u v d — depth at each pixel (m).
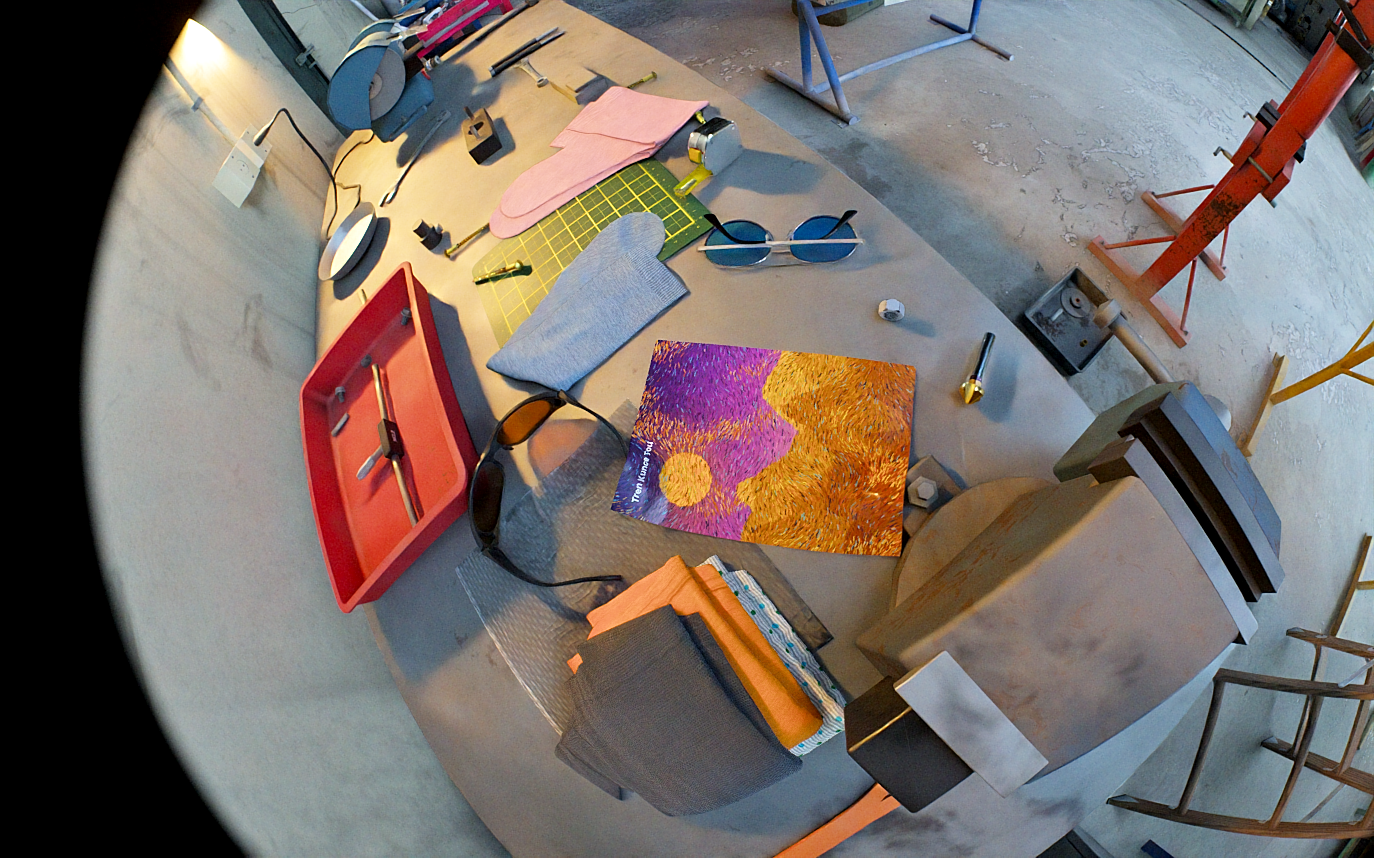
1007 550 0.198
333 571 0.261
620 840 0.233
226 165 0.191
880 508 0.306
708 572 0.286
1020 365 0.343
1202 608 0.131
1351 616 0.807
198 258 0.168
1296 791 0.559
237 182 0.229
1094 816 0.791
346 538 0.302
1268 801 0.602
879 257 0.378
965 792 0.242
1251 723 0.788
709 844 0.234
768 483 0.323
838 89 1.465
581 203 0.417
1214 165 1.541
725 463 0.329
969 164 1.496
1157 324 1.270
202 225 0.170
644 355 0.360
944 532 0.279
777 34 1.858
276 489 0.257
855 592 0.298
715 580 0.284
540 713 0.271
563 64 0.537
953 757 0.164
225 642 0.100
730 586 0.287
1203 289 1.309
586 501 0.325
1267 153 0.578
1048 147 1.531
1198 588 0.133
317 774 0.112
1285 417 1.131
